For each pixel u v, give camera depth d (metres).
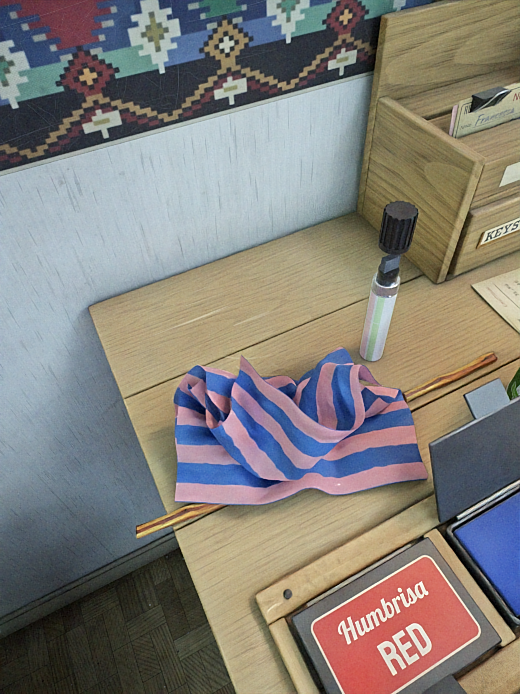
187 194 0.476
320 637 0.291
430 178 0.450
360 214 0.580
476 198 0.430
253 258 0.540
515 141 0.425
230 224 0.526
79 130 0.390
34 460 0.649
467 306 0.482
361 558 0.329
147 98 0.397
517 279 0.500
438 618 0.295
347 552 0.331
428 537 0.326
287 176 0.517
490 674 0.285
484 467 0.333
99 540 0.893
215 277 0.523
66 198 0.423
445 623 0.293
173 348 0.462
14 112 0.360
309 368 0.441
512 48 0.508
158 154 0.434
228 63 0.407
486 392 0.321
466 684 0.282
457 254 0.476
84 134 0.394
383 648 0.286
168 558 1.062
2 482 0.650
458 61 0.488
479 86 0.495
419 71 0.474
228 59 0.405
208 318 0.485
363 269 0.522
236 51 0.403
